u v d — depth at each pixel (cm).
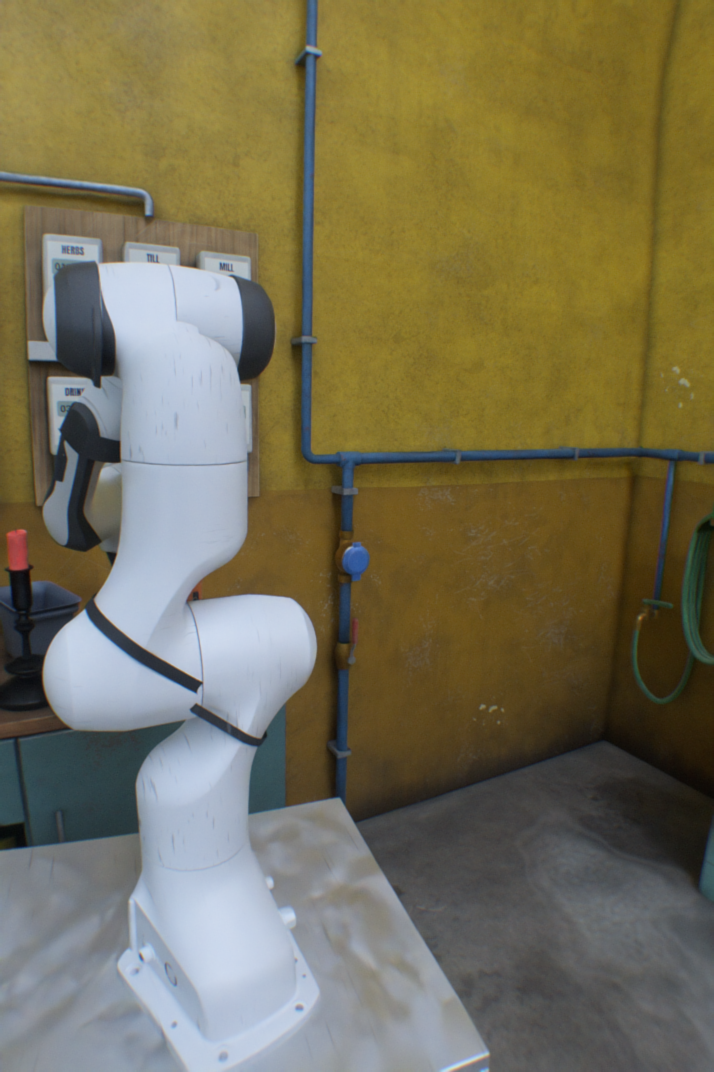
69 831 109.1
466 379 191.3
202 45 140.3
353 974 60.9
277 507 169.2
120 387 69.9
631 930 153.8
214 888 57.9
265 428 163.8
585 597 233.5
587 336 211.7
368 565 186.2
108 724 52.5
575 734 244.8
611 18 194.5
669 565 223.7
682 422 215.6
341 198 162.9
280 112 151.6
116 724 52.8
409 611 196.3
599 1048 125.7
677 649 222.4
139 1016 55.5
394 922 68.2
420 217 174.6
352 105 159.8
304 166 151.3
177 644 53.3
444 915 160.9
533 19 180.9
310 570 177.2
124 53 133.1
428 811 206.5
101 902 69.4
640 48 202.4
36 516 141.9
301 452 169.7
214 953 54.3
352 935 66.2
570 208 199.2
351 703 191.8
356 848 80.9
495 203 185.4
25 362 135.6
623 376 223.1
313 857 79.0
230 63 143.9
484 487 201.9
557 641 230.4
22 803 104.5
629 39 199.5
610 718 251.0
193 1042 52.5
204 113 143.5
